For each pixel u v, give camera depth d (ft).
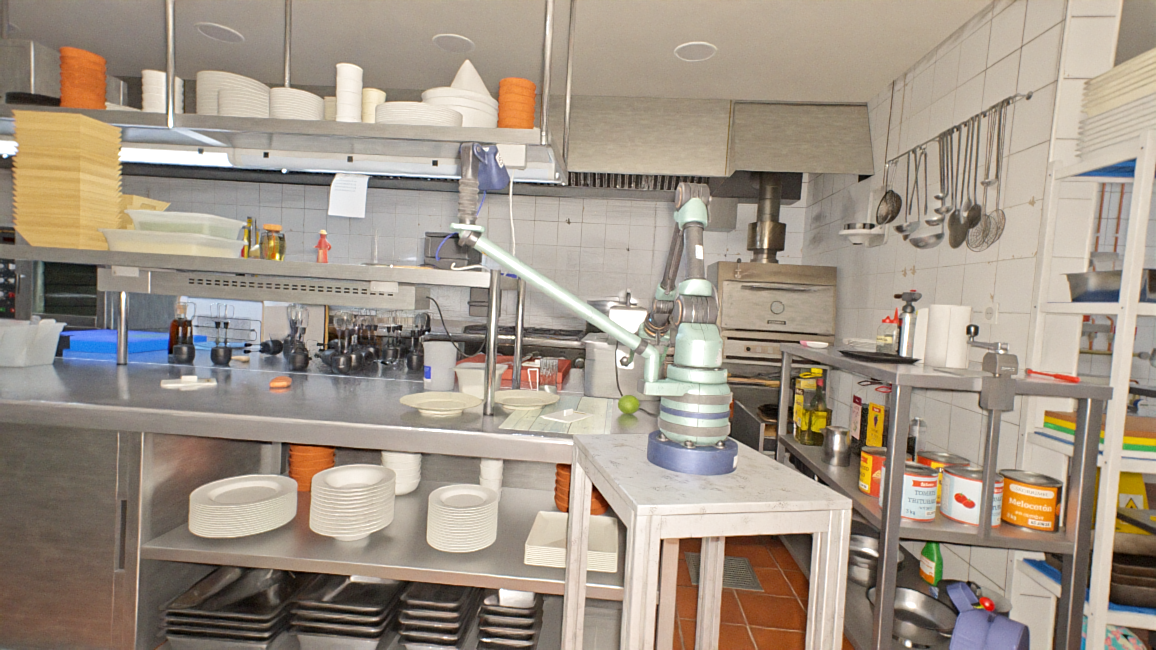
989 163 7.289
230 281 5.964
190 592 5.465
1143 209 5.329
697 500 2.924
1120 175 6.247
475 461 6.996
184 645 5.192
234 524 5.109
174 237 6.230
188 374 6.653
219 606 5.561
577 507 4.106
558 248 15.603
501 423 5.008
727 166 11.868
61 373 6.296
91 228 5.848
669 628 4.691
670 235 15.350
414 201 15.852
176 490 5.550
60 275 13.897
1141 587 5.591
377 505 5.230
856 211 11.755
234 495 5.496
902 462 5.574
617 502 3.130
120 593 5.142
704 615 4.417
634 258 15.455
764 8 8.234
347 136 6.010
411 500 6.371
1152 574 5.592
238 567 6.103
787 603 7.469
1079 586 5.506
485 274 5.267
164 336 9.117
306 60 11.149
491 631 4.971
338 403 5.475
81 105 6.385
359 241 16.029
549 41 5.684
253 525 5.223
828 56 9.651
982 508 5.453
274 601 5.684
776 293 12.203
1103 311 5.640
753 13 8.384
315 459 6.479
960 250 8.089
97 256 5.551
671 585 4.673
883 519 5.687
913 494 5.753
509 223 15.675
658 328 4.716
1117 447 5.444
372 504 5.259
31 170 5.718
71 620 5.189
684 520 2.867
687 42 9.394
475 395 6.067
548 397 5.974
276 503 5.382
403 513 5.993
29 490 5.161
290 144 6.748
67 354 7.719
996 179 7.134
